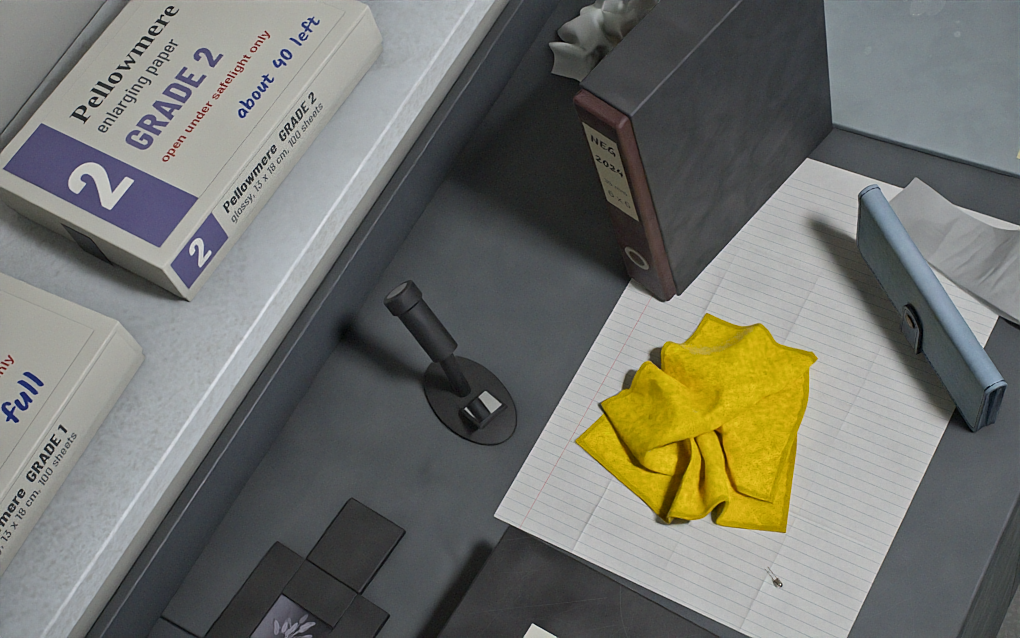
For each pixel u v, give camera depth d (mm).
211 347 830
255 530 1292
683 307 1307
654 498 1223
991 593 1542
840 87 1375
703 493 1193
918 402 1216
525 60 1483
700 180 1216
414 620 1220
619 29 1413
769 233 1324
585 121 1116
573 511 1236
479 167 1430
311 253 856
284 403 1323
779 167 1314
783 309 1285
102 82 891
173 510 1250
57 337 806
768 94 1220
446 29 907
